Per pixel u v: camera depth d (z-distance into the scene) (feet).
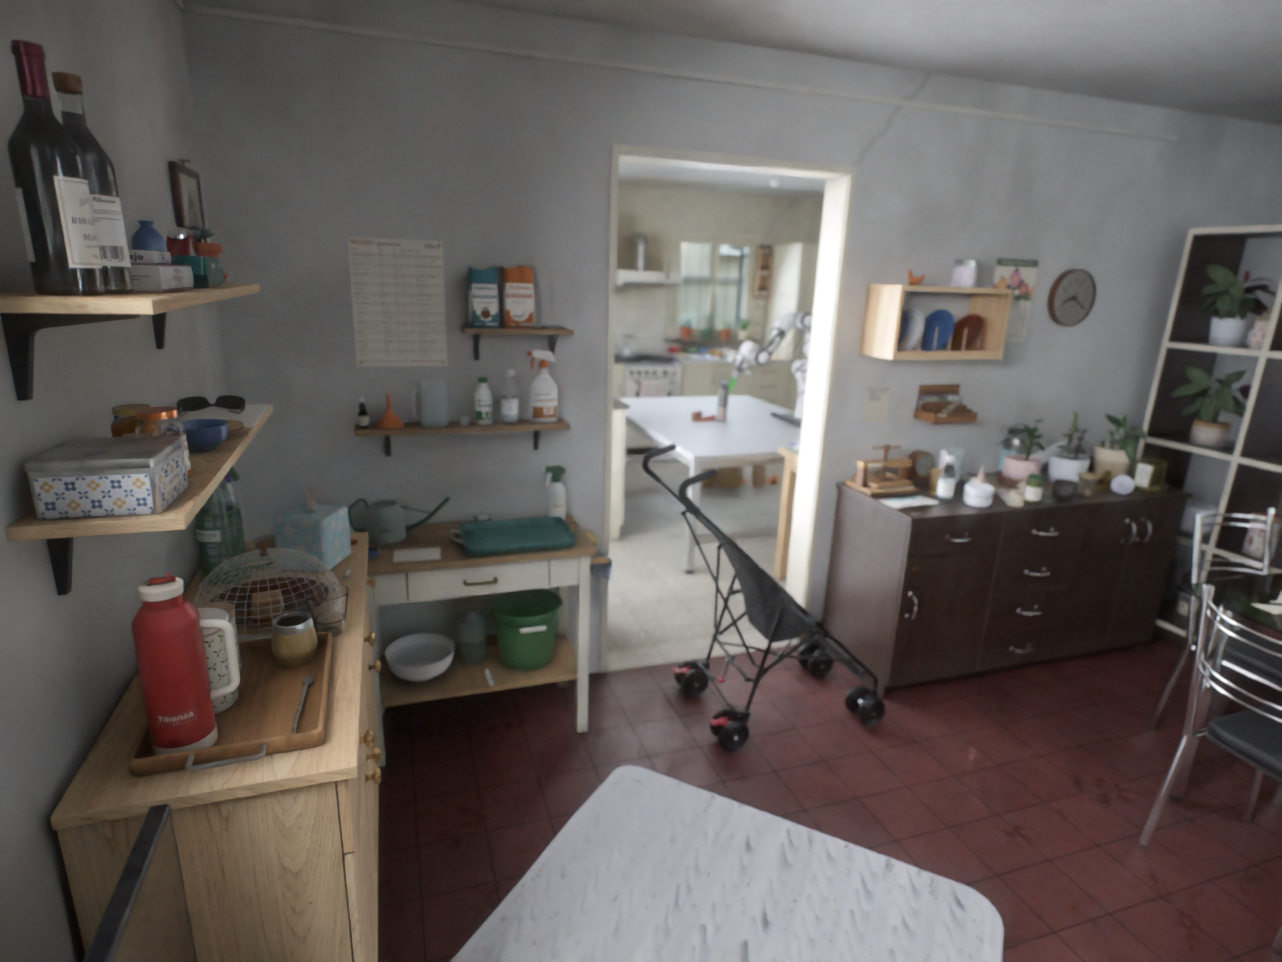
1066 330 11.309
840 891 6.646
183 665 3.590
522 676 8.626
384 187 7.737
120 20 5.091
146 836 2.896
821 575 11.083
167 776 3.594
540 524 8.897
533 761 8.350
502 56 7.756
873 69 9.128
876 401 10.518
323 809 3.768
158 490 3.387
